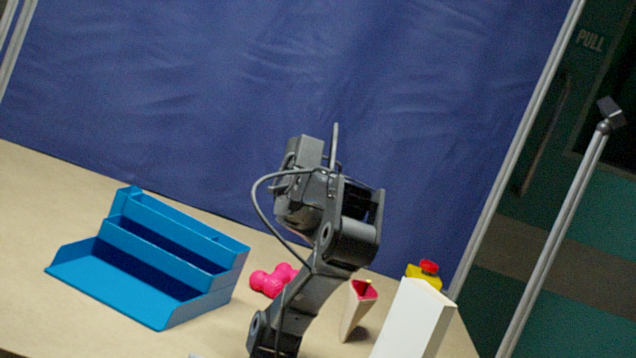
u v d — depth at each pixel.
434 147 3.942
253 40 3.846
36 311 2.995
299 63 3.874
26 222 3.398
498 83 3.919
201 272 3.266
